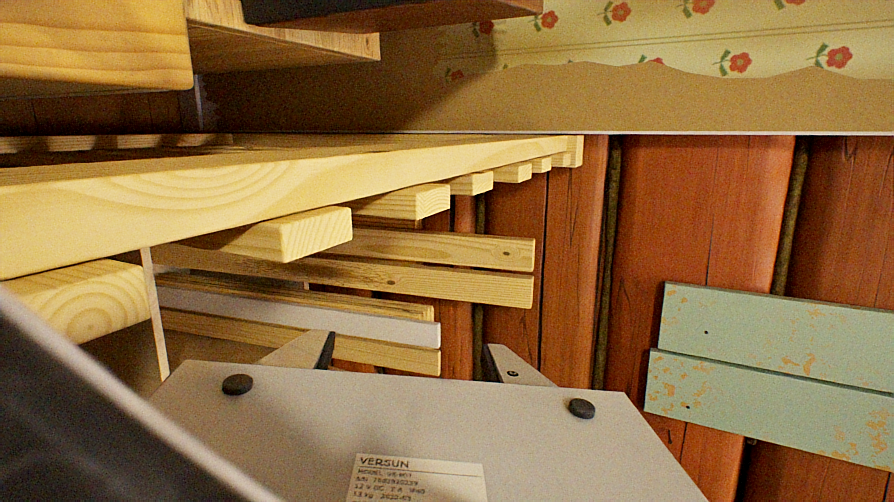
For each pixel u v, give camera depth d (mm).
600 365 760
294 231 174
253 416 90
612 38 601
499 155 397
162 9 269
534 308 776
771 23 525
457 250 717
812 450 620
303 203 189
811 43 514
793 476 653
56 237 113
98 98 851
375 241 760
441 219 820
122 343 672
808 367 602
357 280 787
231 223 159
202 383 98
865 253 564
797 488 654
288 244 172
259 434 85
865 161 546
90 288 109
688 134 622
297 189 185
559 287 749
